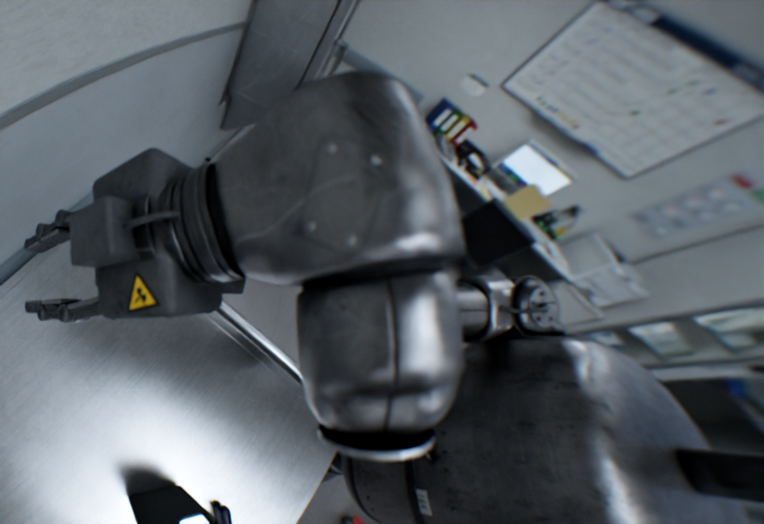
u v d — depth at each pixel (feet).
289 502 0.930
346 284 0.224
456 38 2.896
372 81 0.188
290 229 0.277
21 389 1.261
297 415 1.144
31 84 1.038
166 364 1.314
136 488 1.038
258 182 0.318
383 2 3.676
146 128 2.011
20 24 0.798
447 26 2.903
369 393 0.193
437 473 0.643
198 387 1.254
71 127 1.410
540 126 2.306
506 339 0.586
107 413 1.210
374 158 0.186
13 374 1.295
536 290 0.502
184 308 0.440
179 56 1.639
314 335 0.259
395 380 0.166
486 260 3.154
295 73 2.034
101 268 0.556
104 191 0.566
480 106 3.226
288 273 0.293
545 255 2.468
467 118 3.385
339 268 0.218
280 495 0.955
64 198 1.829
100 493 1.030
